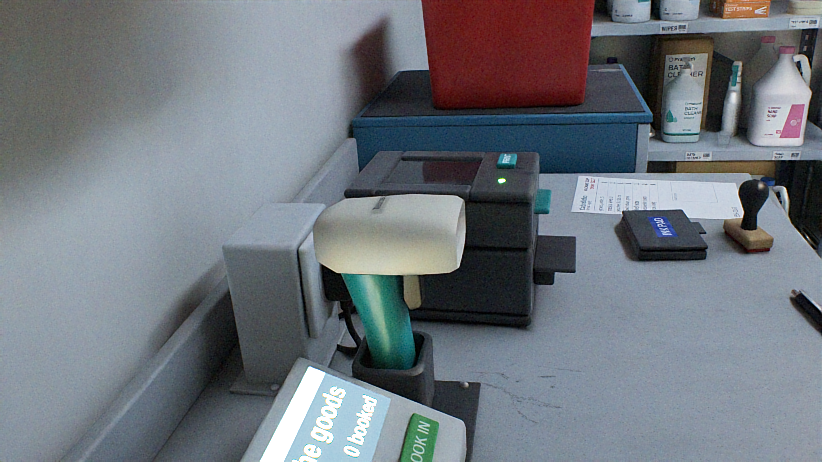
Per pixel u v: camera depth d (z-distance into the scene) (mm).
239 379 609
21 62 420
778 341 619
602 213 913
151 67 562
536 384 583
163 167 582
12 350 416
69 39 463
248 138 754
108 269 508
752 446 500
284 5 856
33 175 431
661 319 665
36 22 432
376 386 514
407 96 1260
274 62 826
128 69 530
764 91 2155
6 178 409
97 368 497
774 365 587
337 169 1001
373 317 507
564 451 507
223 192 695
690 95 2237
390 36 1479
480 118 1099
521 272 639
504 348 635
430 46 1103
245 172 747
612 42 2587
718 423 525
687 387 567
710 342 624
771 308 671
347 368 621
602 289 726
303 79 929
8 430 413
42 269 440
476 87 1119
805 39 2474
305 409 452
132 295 539
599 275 755
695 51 2332
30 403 431
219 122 684
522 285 644
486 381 591
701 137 2346
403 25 1622
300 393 463
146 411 513
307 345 581
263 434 422
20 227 421
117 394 521
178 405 559
